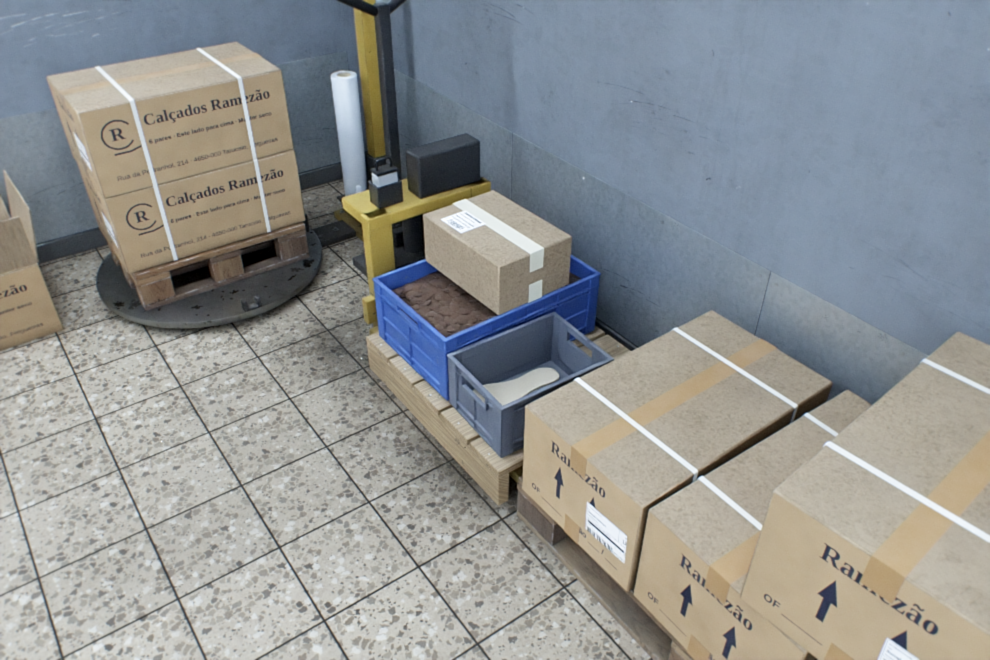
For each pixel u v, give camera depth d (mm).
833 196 1728
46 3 2618
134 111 2330
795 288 1897
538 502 1870
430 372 2223
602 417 1722
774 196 1855
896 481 1207
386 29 2296
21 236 2419
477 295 2200
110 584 1863
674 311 2281
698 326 1994
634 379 1826
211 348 2590
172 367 2510
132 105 2318
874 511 1161
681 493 1548
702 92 1922
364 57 2862
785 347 1987
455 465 2173
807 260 1842
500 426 1946
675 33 1927
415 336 2218
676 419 1718
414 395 2274
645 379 1826
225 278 2765
